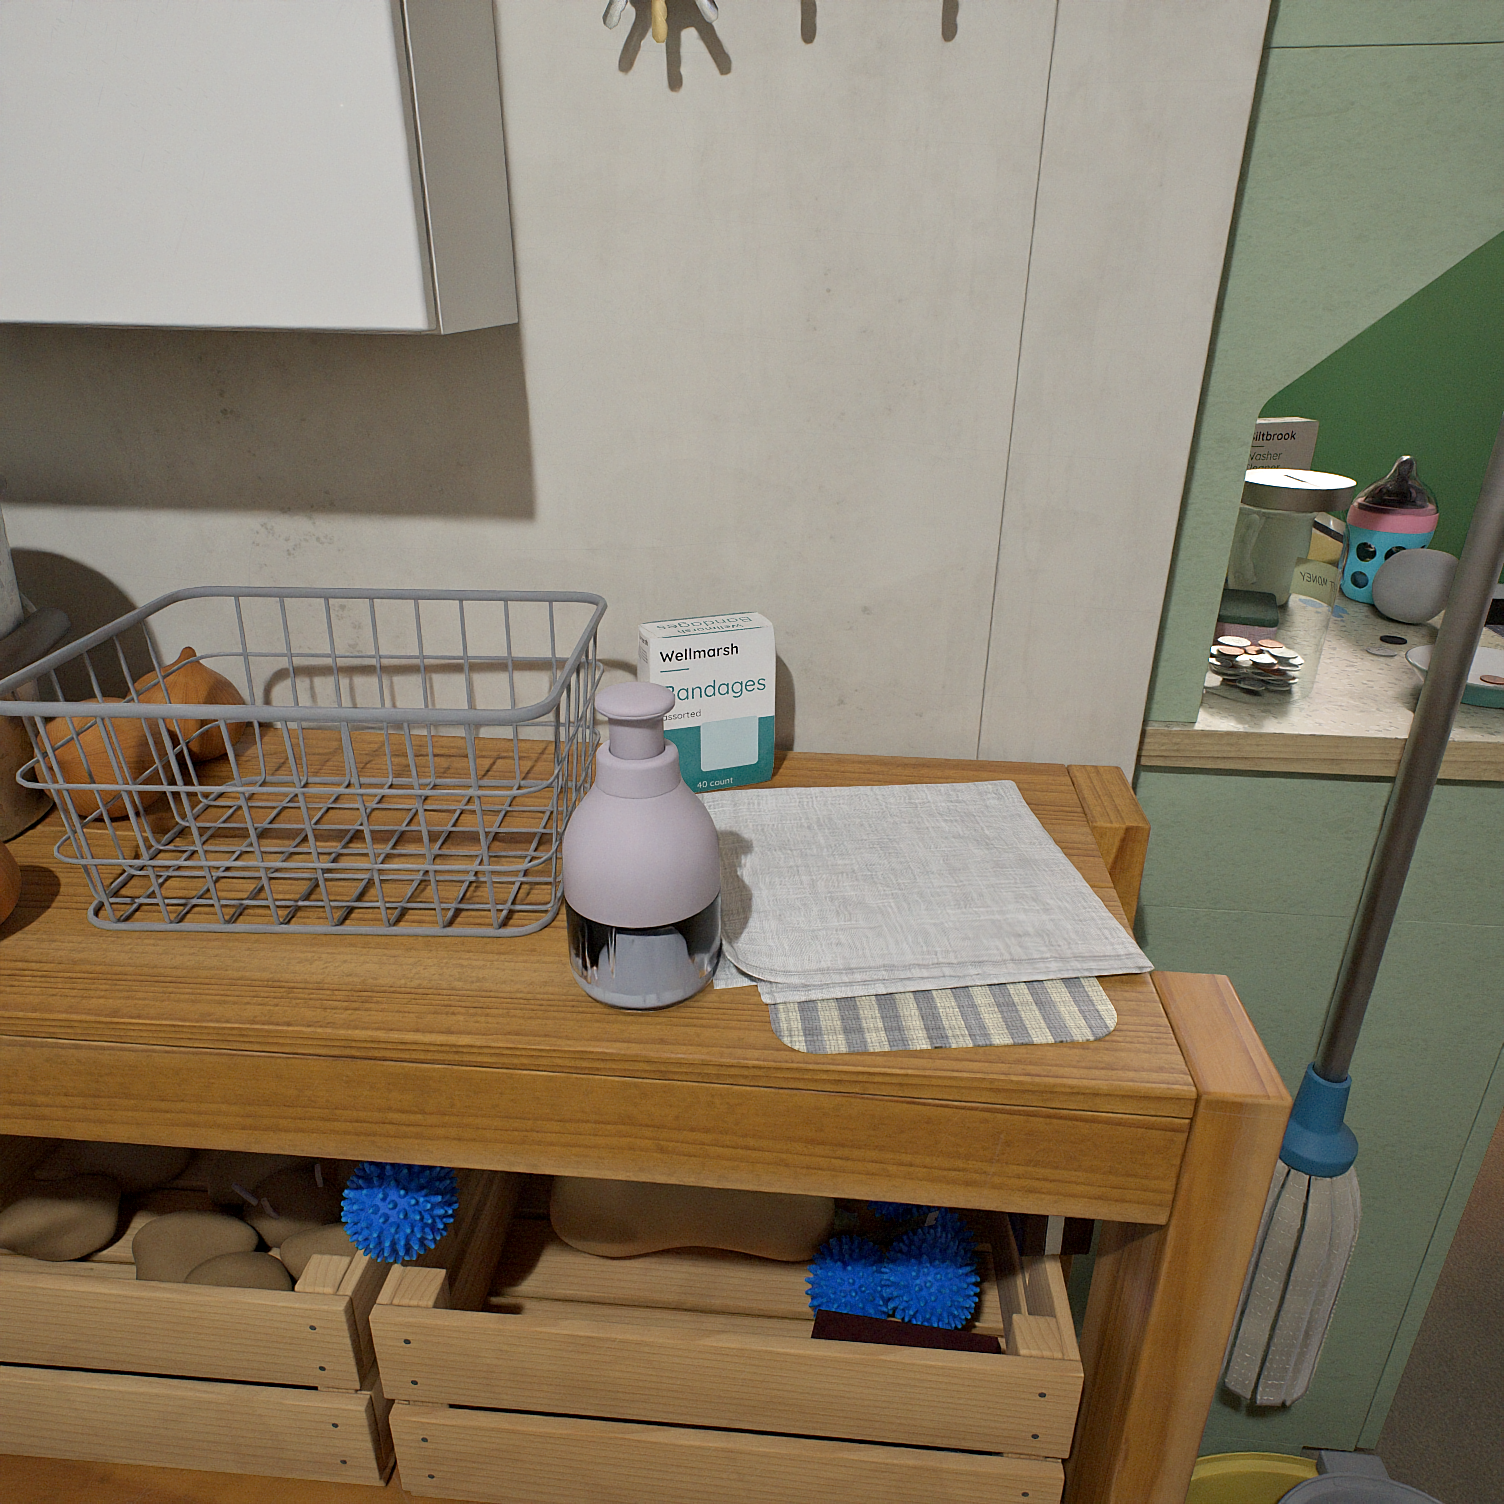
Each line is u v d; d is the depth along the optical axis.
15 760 0.627
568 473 0.705
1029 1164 0.474
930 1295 0.685
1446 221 0.663
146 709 0.485
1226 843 0.850
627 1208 0.760
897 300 0.643
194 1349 0.617
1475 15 0.621
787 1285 0.786
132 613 0.611
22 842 0.633
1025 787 0.709
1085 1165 0.471
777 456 0.687
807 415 0.675
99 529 0.753
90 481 0.739
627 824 0.453
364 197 0.509
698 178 0.626
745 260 0.642
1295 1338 0.883
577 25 0.601
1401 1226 0.994
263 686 0.792
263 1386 0.639
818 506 0.698
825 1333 0.697
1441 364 1.735
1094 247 0.622
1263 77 0.641
